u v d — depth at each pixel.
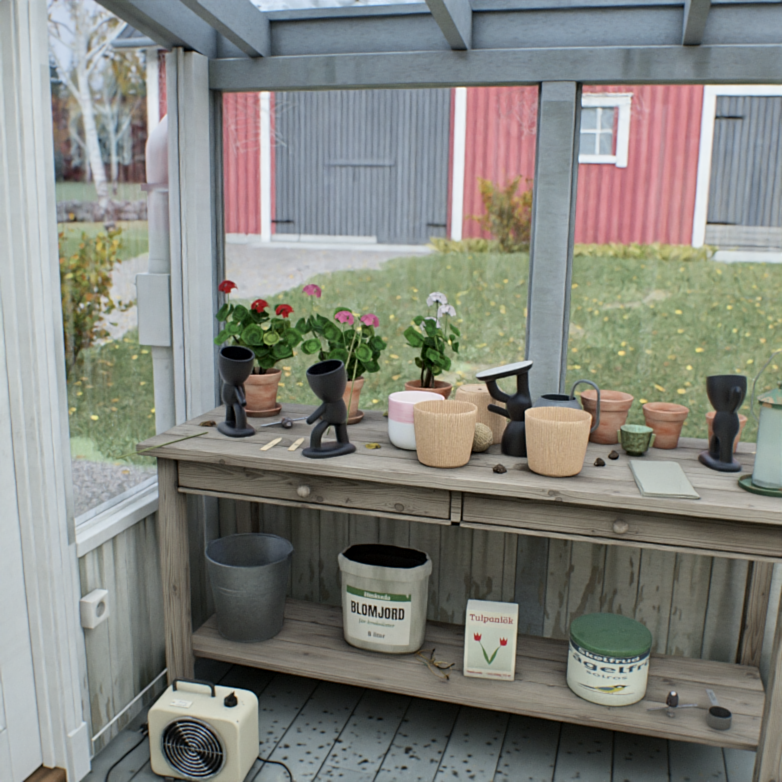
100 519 2.124
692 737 1.897
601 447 2.110
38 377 1.789
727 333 7.318
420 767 2.109
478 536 2.476
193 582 2.580
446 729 2.272
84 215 31.010
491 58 2.191
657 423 2.088
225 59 2.395
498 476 1.859
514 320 7.879
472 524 1.892
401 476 1.870
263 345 2.350
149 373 6.413
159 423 2.633
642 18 2.120
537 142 2.234
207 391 2.569
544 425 1.828
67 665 1.956
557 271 2.257
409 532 2.539
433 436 1.884
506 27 2.217
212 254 2.535
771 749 1.792
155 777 2.042
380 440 2.135
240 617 2.259
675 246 11.483
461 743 2.211
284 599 2.341
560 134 2.185
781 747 1.785
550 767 2.116
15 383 1.785
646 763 2.134
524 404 1.998
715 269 10.063
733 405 1.904
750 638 2.192
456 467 1.920
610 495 1.749
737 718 1.964
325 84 2.329
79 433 5.093
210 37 2.410
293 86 2.358
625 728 1.938
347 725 2.281
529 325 2.337
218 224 2.539
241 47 2.302
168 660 2.200
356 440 2.131
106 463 4.582
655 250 11.031
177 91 2.349
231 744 1.961
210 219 2.502
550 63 2.153
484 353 6.837
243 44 2.277
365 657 2.223
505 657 2.110
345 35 2.341
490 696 2.050
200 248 2.458
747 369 6.322
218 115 2.471
